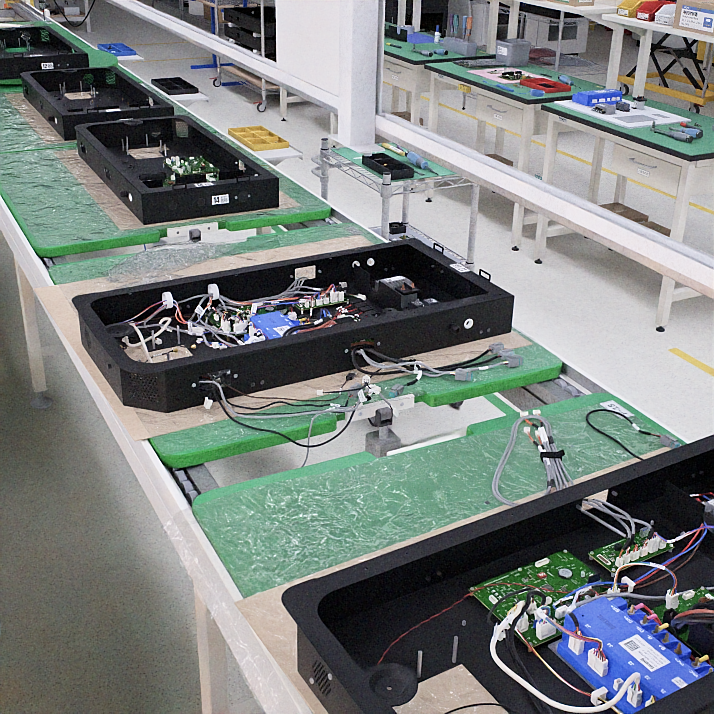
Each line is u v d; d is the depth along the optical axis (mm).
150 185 3230
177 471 1904
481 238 5393
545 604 1472
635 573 1597
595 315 4504
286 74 1624
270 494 1784
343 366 2201
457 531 1524
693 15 4194
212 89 8684
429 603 1521
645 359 4113
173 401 2022
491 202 5969
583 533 1690
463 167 1202
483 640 1452
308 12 1524
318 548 1648
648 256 943
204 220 3118
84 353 2263
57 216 3121
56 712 2355
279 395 2107
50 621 2633
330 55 1485
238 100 8315
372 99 1363
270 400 2087
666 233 4739
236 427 1991
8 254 5022
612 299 4674
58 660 2507
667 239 943
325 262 2606
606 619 1415
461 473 1859
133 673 2473
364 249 2622
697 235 5516
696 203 6042
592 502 1717
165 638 2586
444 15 9274
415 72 5776
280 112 7681
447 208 5847
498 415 3668
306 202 3304
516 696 1355
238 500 1765
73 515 3057
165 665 2499
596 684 1362
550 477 1854
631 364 4069
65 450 3388
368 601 1496
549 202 1064
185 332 2347
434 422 3612
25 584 2764
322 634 1315
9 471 3266
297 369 2142
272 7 8568
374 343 2217
